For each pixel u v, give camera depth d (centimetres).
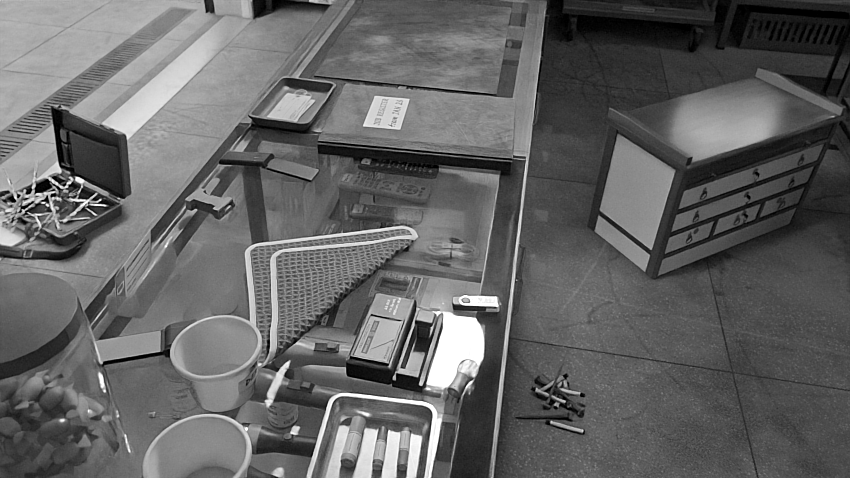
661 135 219.8
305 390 100.5
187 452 63.0
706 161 208.7
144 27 387.6
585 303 222.0
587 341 208.8
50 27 382.1
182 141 292.7
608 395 192.8
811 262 242.6
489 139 111.2
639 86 350.1
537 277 231.3
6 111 307.1
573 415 186.9
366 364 72.2
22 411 61.5
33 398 61.3
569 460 175.9
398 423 69.5
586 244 246.3
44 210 247.3
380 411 69.8
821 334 214.9
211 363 74.0
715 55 383.8
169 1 420.7
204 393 67.7
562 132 310.2
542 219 257.4
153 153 284.4
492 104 120.9
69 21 389.8
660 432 183.7
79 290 219.0
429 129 113.2
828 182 284.0
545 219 257.5
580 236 249.9
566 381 193.2
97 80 335.0
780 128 225.8
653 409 189.6
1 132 292.9
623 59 376.1
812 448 181.7
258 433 95.1
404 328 76.5
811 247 249.4
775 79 250.2
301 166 105.8
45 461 62.2
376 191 146.5
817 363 205.3
